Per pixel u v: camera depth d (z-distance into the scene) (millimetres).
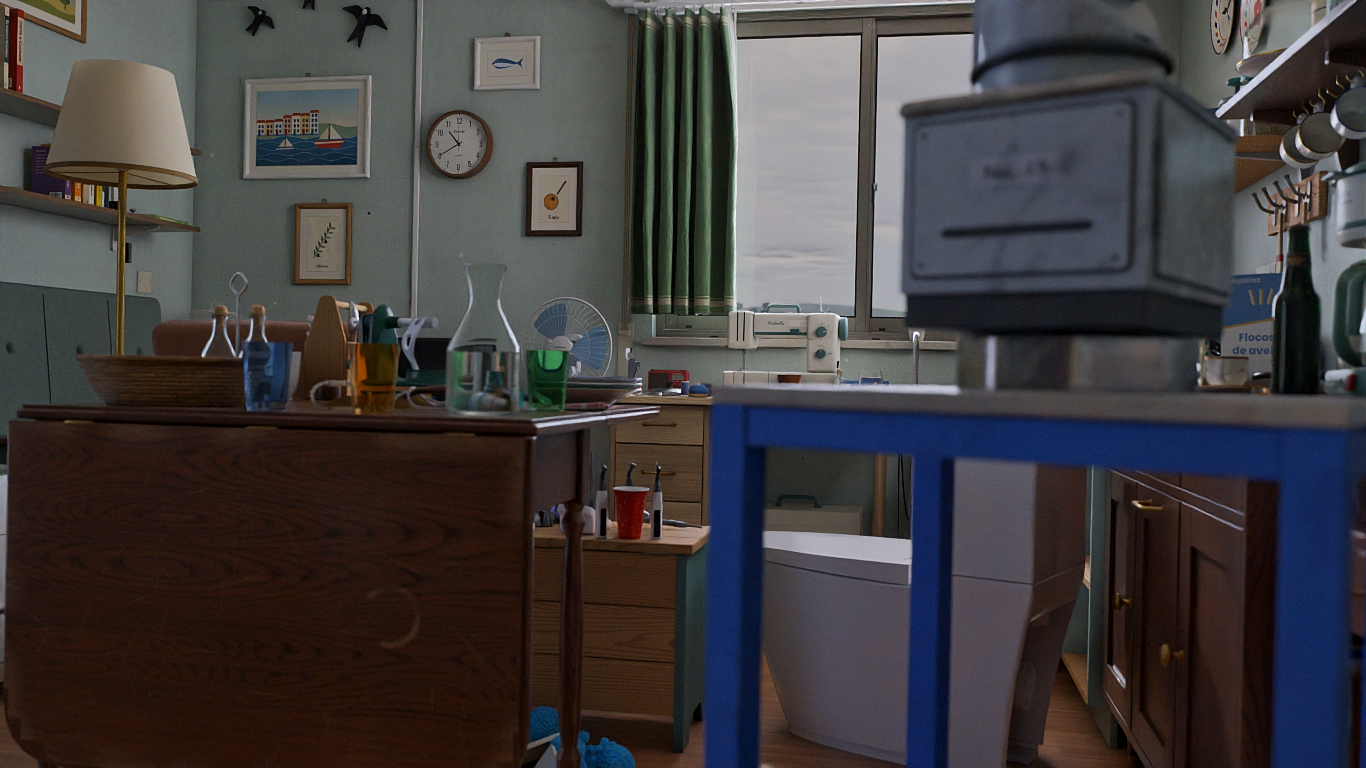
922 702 1273
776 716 2781
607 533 2637
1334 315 1714
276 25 4638
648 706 2513
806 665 2569
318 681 1582
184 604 1622
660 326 4402
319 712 1582
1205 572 1713
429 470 1550
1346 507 695
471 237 4479
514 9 4443
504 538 1530
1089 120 867
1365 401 758
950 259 934
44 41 3892
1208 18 3586
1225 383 1791
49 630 1664
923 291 952
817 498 4221
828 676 2532
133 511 1637
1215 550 1630
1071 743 2622
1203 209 945
